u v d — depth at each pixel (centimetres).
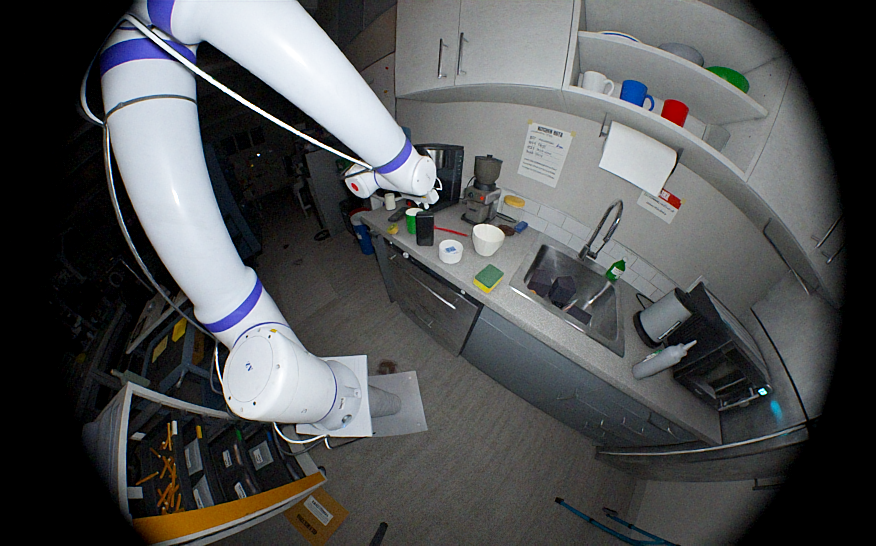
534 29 17.1
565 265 73.1
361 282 165.2
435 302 81.5
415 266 75.9
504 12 16.3
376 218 83.8
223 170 94.9
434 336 112.5
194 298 9.7
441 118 84.1
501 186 87.6
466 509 39.7
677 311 24.4
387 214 87.3
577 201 63.7
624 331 39.8
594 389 40.4
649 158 22.3
